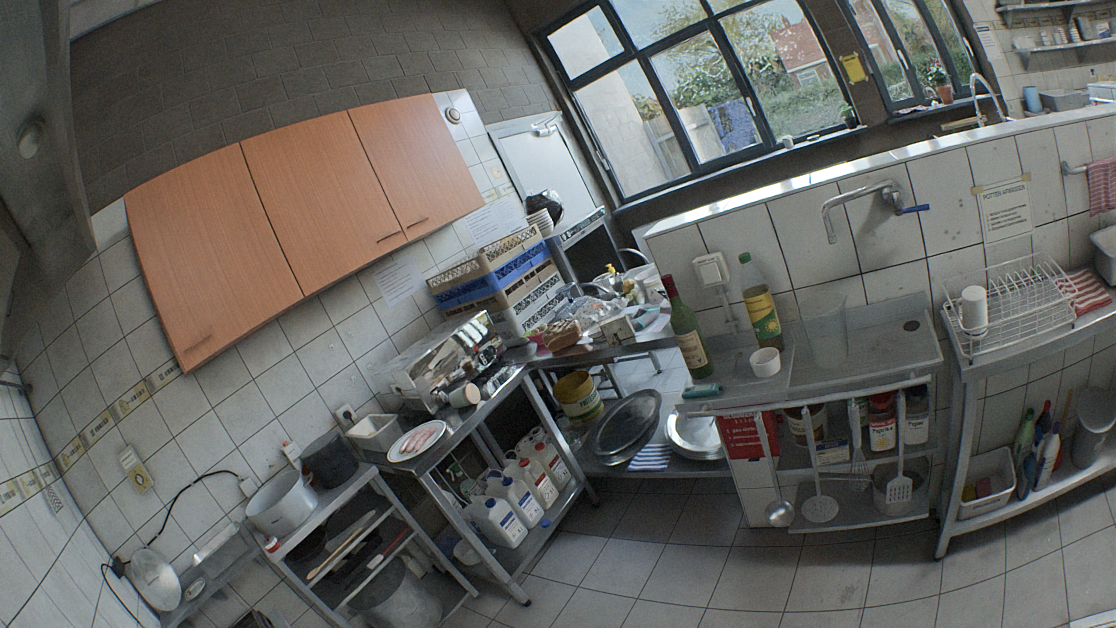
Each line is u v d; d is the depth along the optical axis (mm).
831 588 1054
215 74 1564
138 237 1047
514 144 3275
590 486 2118
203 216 1286
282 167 1581
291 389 1759
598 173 4060
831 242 852
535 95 3649
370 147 1946
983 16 1308
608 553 1789
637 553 1713
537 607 1628
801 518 1168
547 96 3787
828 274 998
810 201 946
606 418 2405
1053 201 463
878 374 791
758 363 1079
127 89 1110
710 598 1313
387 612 1463
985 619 432
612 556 1760
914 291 869
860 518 1016
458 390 1767
